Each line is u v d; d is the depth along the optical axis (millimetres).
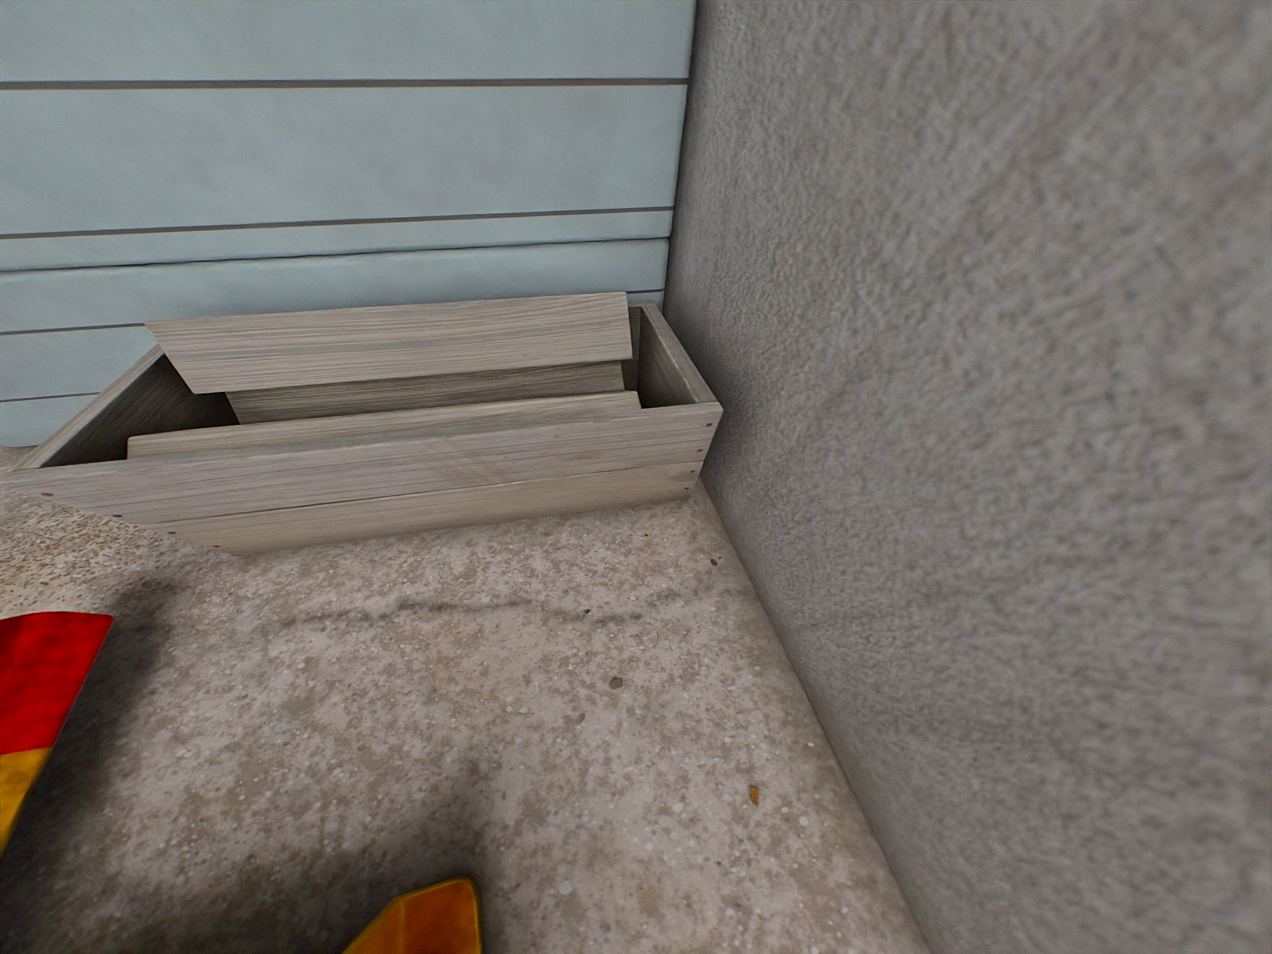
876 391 143
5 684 198
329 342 278
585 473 284
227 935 181
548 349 303
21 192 226
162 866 197
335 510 273
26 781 192
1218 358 67
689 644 271
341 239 274
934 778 154
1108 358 81
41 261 258
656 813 211
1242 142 61
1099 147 76
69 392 352
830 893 191
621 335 307
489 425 225
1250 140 60
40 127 204
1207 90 63
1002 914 135
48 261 259
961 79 97
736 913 186
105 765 225
